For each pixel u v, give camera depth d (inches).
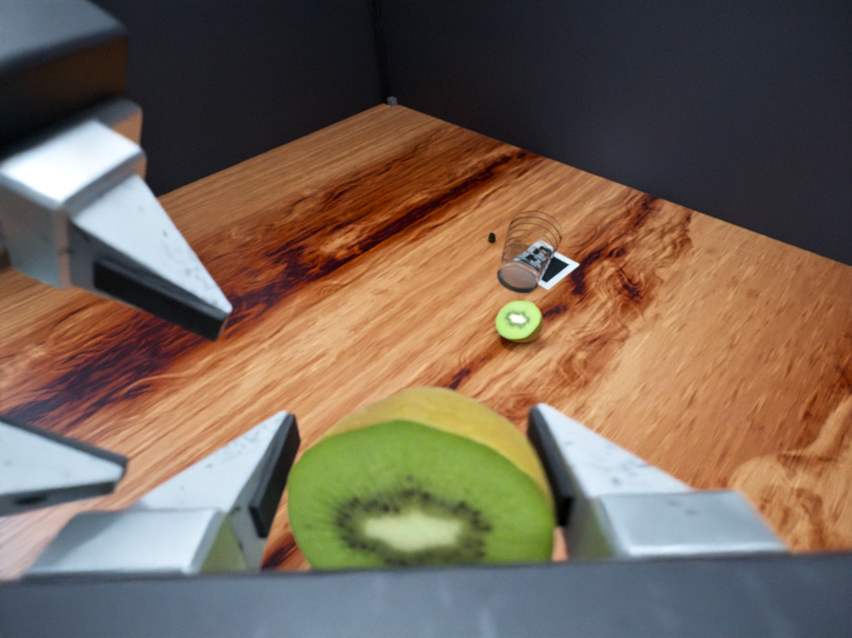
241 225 28.19
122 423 18.04
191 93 29.81
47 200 2.72
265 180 32.36
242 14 29.40
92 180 2.96
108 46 3.32
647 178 26.10
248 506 2.90
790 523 13.29
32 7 2.95
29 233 2.94
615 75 24.08
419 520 3.14
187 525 2.38
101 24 3.27
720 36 19.57
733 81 20.15
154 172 30.84
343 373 18.89
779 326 18.64
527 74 28.34
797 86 18.54
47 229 2.88
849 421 15.40
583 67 25.21
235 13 29.08
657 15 20.95
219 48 29.53
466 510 3.01
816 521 13.27
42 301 24.34
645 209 25.55
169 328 21.87
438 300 21.61
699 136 22.59
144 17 25.95
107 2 24.49
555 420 3.55
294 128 36.48
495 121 32.79
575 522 2.92
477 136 34.54
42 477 2.17
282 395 18.34
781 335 18.29
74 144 3.03
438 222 26.46
